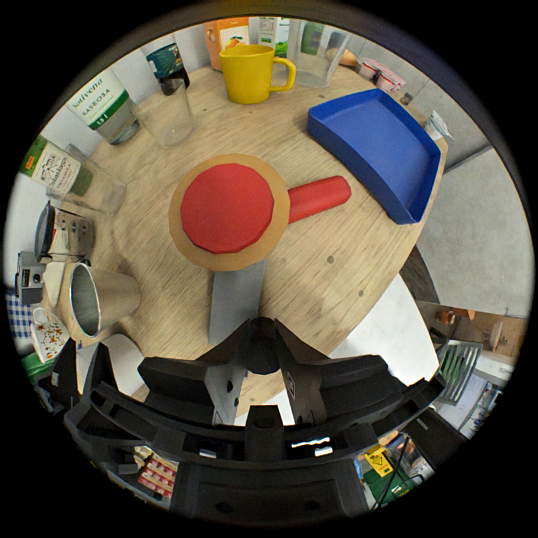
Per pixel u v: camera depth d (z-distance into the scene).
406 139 0.196
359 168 0.164
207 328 0.168
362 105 0.194
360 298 0.177
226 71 0.117
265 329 0.124
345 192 0.152
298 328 0.172
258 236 0.112
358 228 0.181
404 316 0.245
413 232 0.186
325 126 0.146
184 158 0.176
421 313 1.118
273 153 0.181
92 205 0.165
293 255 0.176
